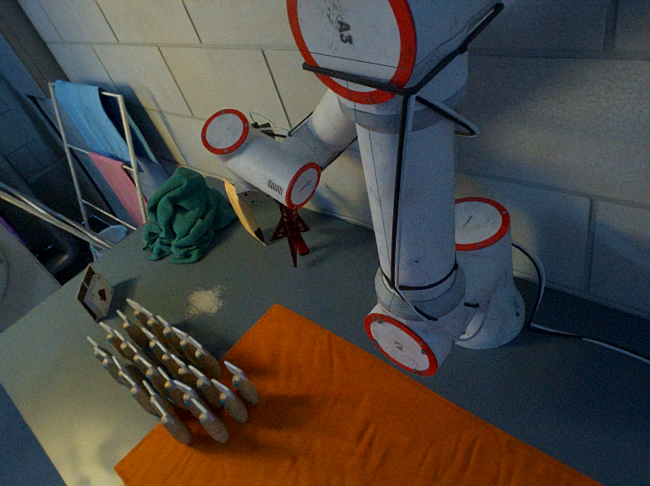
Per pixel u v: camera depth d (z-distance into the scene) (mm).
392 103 378
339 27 350
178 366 877
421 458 679
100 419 898
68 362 1040
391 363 808
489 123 697
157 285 1153
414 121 389
